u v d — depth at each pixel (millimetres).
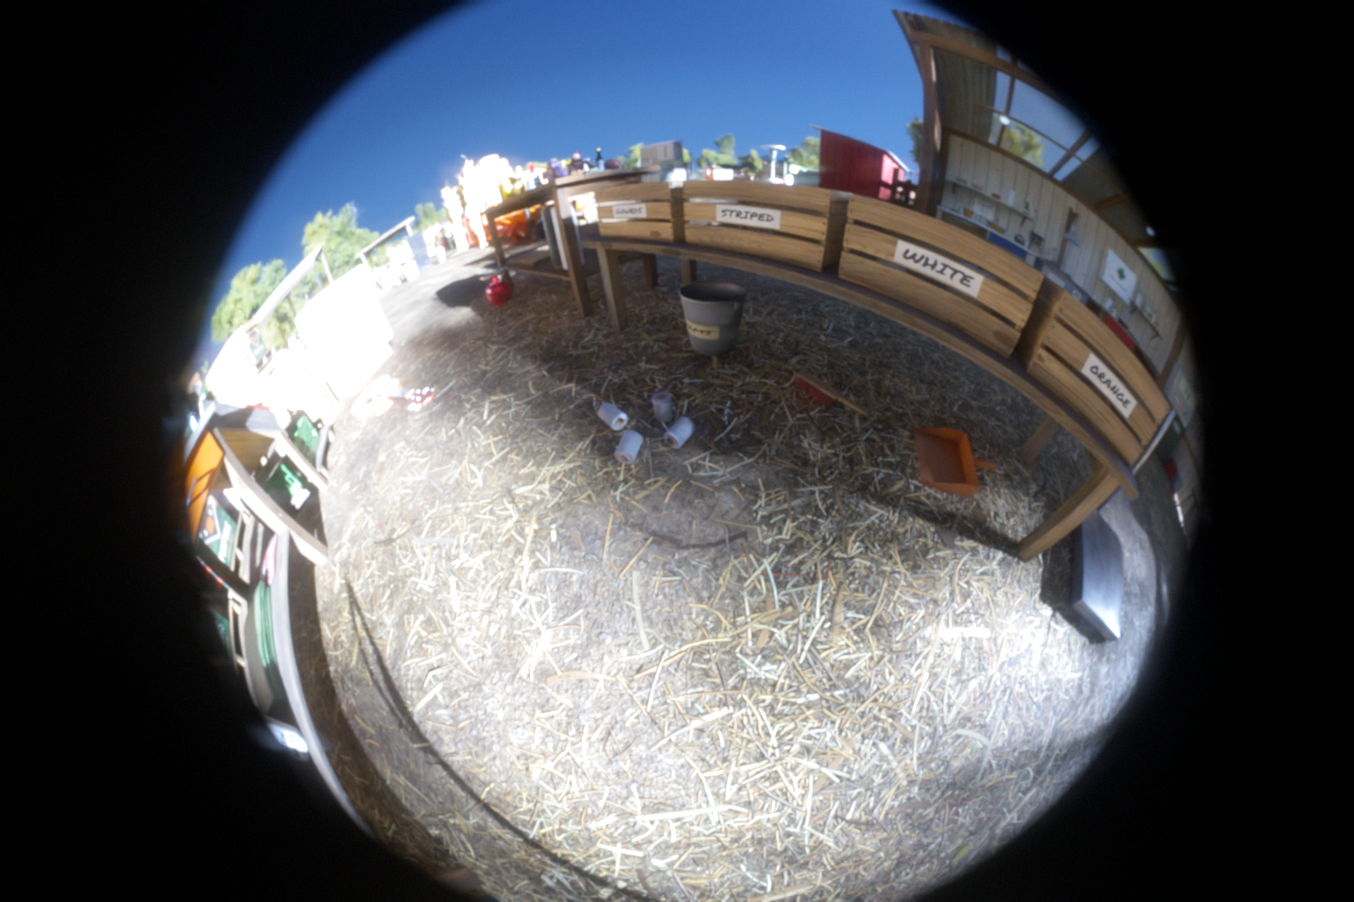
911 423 931
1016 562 545
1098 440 258
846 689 453
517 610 587
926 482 756
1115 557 315
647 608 603
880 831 176
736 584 633
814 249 616
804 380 1025
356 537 665
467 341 1555
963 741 278
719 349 1182
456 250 8218
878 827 188
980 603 505
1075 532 499
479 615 567
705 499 781
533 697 454
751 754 384
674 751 396
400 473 867
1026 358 401
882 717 392
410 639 485
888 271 526
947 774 230
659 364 1185
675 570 661
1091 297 1120
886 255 505
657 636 562
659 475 836
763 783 335
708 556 680
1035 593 461
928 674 430
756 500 772
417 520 735
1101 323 176
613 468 857
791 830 240
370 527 700
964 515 680
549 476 845
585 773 348
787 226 617
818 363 1165
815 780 323
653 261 1652
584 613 593
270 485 486
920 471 793
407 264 5315
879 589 589
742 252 754
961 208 2079
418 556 654
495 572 646
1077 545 459
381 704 320
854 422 941
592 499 791
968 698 353
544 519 751
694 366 1165
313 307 814
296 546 425
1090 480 319
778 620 573
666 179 2808
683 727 432
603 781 339
